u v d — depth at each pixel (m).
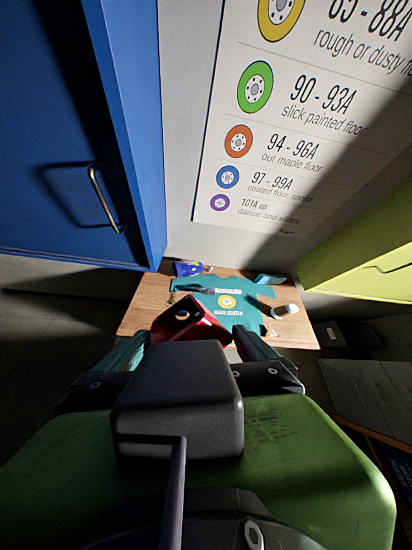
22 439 0.858
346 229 0.498
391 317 1.387
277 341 0.570
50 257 0.488
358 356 1.555
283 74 0.242
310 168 0.358
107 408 0.054
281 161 0.348
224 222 0.515
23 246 0.478
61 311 1.329
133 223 0.366
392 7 0.192
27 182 0.288
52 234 0.419
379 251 0.398
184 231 0.568
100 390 0.061
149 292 0.607
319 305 1.236
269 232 0.546
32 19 0.143
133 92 0.190
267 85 0.252
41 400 0.967
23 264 0.874
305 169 0.360
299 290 0.992
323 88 0.252
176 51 0.230
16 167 0.264
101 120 0.204
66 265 0.857
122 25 0.150
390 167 0.349
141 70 0.198
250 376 0.066
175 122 0.301
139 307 0.560
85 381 0.066
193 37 0.219
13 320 1.221
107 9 0.130
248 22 0.206
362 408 1.015
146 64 0.206
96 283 1.072
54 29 0.147
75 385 0.074
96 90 0.180
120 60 0.157
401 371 0.879
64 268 0.891
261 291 0.712
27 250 0.489
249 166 0.361
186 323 0.247
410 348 1.238
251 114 0.284
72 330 1.250
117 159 0.245
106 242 0.438
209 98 0.270
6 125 0.214
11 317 1.232
